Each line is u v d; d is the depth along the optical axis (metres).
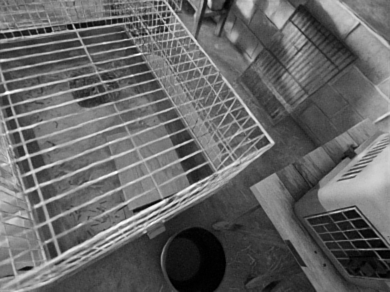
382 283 0.548
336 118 1.719
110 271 1.190
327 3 1.495
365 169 0.568
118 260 1.222
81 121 0.743
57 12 1.044
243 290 1.289
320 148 0.894
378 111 1.462
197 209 1.456
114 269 1.199
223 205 1.509
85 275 1.158
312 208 0.639
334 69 1.551
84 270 1.167
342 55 1.500
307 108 1.907
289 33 1.706
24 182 0.518
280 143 1.885
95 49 0.857
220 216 1.468
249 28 2.138
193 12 2.522
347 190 0.535
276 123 1.957
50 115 0.729
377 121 1.483
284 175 0.792
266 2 1.884
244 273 1.334
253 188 0.759
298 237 0.692
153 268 1.241
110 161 0.700
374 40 1.347
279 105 2.107
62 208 0.606
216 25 2.502
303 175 0.811
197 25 2.118
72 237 0.579
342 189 0.550
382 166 0.541
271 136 1.899
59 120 0.728
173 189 0.570
